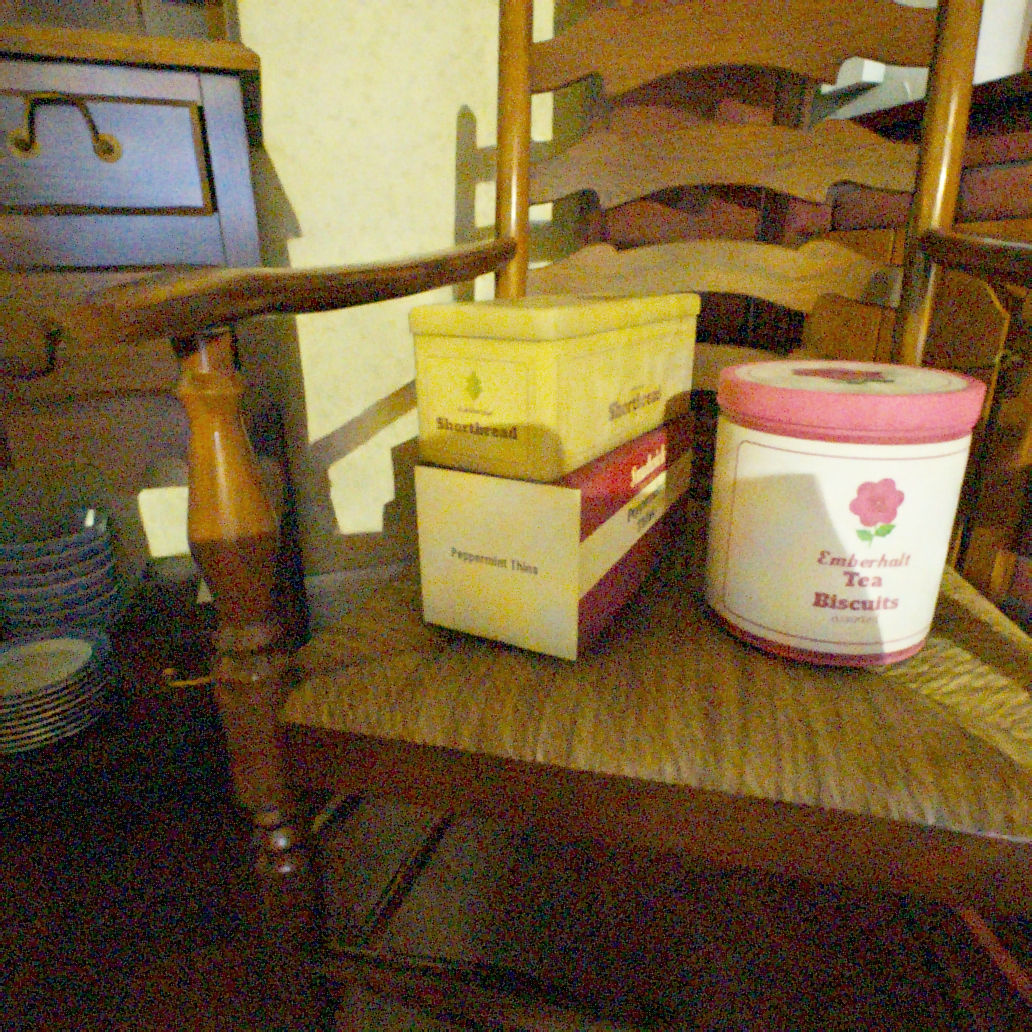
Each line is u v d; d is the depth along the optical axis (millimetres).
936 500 383
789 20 628
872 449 366
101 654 880
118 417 711
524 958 716
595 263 706
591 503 400
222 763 874
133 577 1197
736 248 678
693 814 350
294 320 1152
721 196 940
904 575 393
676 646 435
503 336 372
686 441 582
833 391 372
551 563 406
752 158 659
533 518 402
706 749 351
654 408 509
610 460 440
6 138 603
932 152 597
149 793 947
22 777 795
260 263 707
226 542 356
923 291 618
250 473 361
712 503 462
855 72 1018
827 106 1124
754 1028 648
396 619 478
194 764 862
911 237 619
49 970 708
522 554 414
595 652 428
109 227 656
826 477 378
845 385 390
